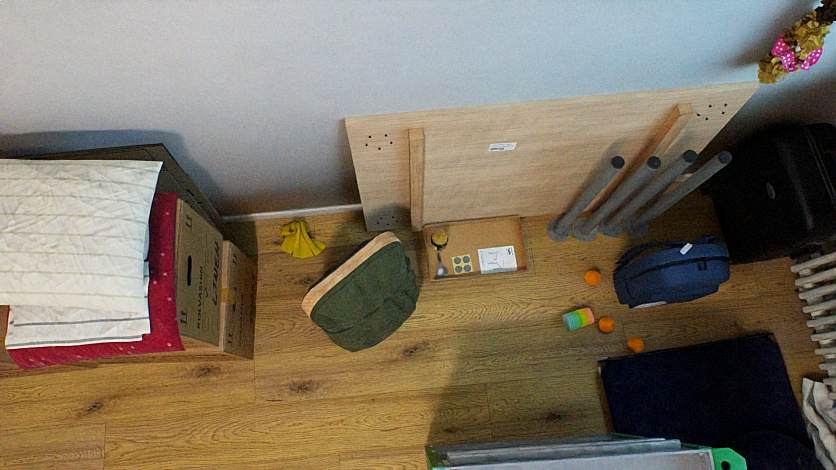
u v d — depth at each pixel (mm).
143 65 1339
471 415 2216
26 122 1531
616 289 2292
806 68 1433
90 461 2182
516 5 1258
